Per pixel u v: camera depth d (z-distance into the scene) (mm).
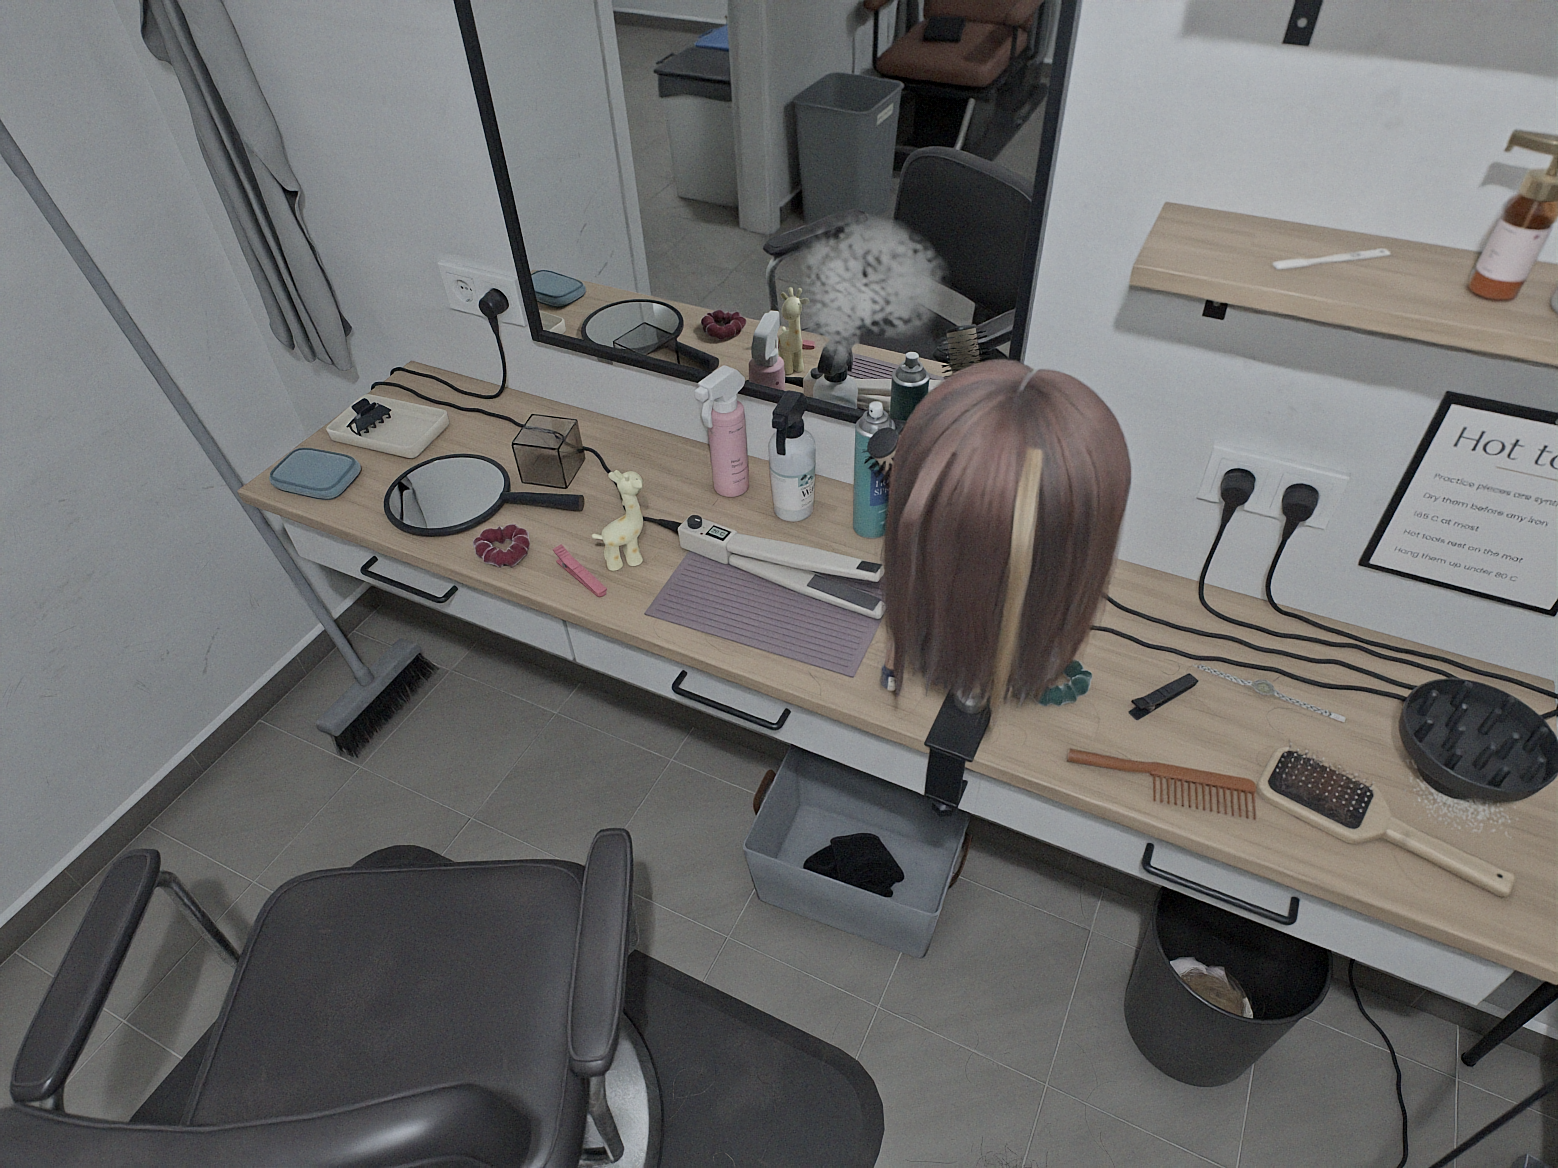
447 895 1420
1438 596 1232
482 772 2155
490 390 1754
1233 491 1214
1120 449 930
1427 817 1104
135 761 2028
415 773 2159
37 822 1876
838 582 1385
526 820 2067
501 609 1522
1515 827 1092
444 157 1487
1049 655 1036
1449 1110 1629
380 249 1680
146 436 1845
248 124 1523
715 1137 1627
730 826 2042
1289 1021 1431
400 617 2491
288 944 1374
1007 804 1269
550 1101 1226
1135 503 1340
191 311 1853
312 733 2244
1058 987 1789
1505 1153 1583
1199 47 971
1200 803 1126
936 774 1218
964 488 895
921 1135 1627
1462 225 969
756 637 1318
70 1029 1102
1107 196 1099
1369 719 1199
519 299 1599
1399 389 1094
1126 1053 1707
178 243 1793
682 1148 1617
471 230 1559
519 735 2222
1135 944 1841
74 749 1900
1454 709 1137
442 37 1352
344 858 2019
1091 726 1205
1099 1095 1661
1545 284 926
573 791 2114
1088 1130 1624
